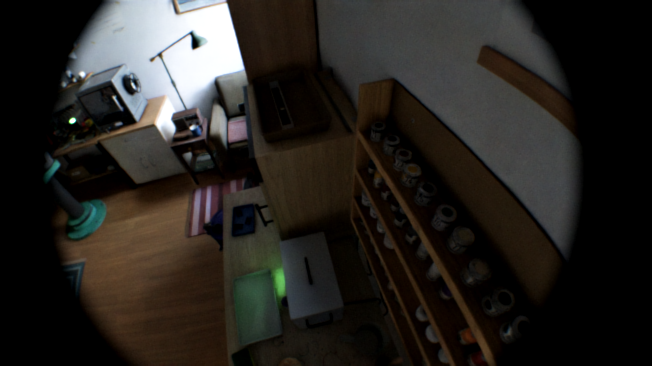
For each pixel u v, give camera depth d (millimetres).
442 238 360
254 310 917
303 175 737
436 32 330
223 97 2497
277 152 646
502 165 278
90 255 2049
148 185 2646
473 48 275
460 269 324
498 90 257
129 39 2057
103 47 2013
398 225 506
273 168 684
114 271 1933
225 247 1121
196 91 2632
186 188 2567
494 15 229
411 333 580
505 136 264
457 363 336
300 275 786
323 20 849
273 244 1114
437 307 401
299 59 1007
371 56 559
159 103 2405
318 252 836
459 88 319
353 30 618
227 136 2479
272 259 1064
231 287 989
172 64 2354
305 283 767
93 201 2477
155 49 2202
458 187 363
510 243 279
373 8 485
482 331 259
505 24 216
